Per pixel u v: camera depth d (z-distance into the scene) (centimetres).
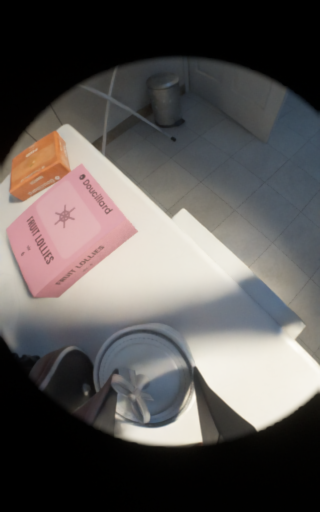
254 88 100.3
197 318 22.5
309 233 108.8
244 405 19.2
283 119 135.4
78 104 100.6
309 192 116.0
